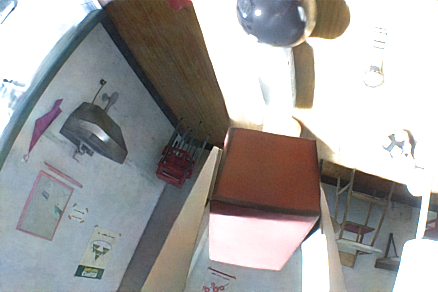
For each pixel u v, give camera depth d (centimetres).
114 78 191.8
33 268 140.8
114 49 182.4
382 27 27.3
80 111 160.7
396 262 167.2
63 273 171.7
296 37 27.4
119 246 242.6
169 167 248.6
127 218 247.8
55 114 146.9
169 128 283.1
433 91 30.3
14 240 125.2
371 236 211.9
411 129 40.9
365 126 48.2
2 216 116.0
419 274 25.8
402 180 58.6
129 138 227.1
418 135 41.0
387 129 43.6
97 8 158.6
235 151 13.0
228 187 11.3
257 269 230.1
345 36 32.4
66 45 143.3
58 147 156.7
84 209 190.3
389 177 60.8
